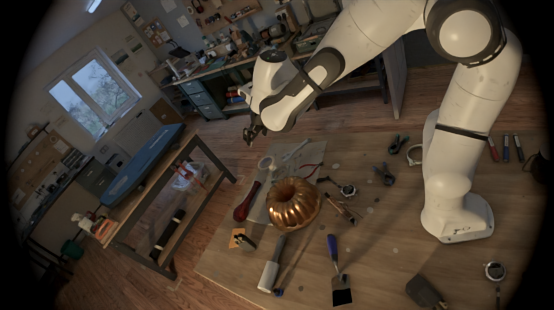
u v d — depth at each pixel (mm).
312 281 813
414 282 648
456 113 428
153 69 4597
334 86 2797
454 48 300
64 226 3437
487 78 350
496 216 669
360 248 818
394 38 395
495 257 599
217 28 3464
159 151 2128
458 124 434
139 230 3046
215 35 3617
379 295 690
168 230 2260
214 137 3889
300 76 470
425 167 520
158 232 2431
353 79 2646
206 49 3922
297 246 933
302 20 2878
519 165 726
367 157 1079
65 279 2950
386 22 365
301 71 461
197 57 3792
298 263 883
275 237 1008
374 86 2480
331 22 2408
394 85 2120
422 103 2330
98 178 3372
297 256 904
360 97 2861
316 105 3026
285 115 538
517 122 1684
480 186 757
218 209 2628
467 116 413
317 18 2780
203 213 2697
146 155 2210
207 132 4146
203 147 2444
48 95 3305
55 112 3309
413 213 813
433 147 496
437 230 701
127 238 3048
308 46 2492
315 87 465
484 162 803
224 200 2687
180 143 2300
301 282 828
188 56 3919
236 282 941
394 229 807
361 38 400
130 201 1965
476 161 455
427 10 333
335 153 1187
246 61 2912
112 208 2039
